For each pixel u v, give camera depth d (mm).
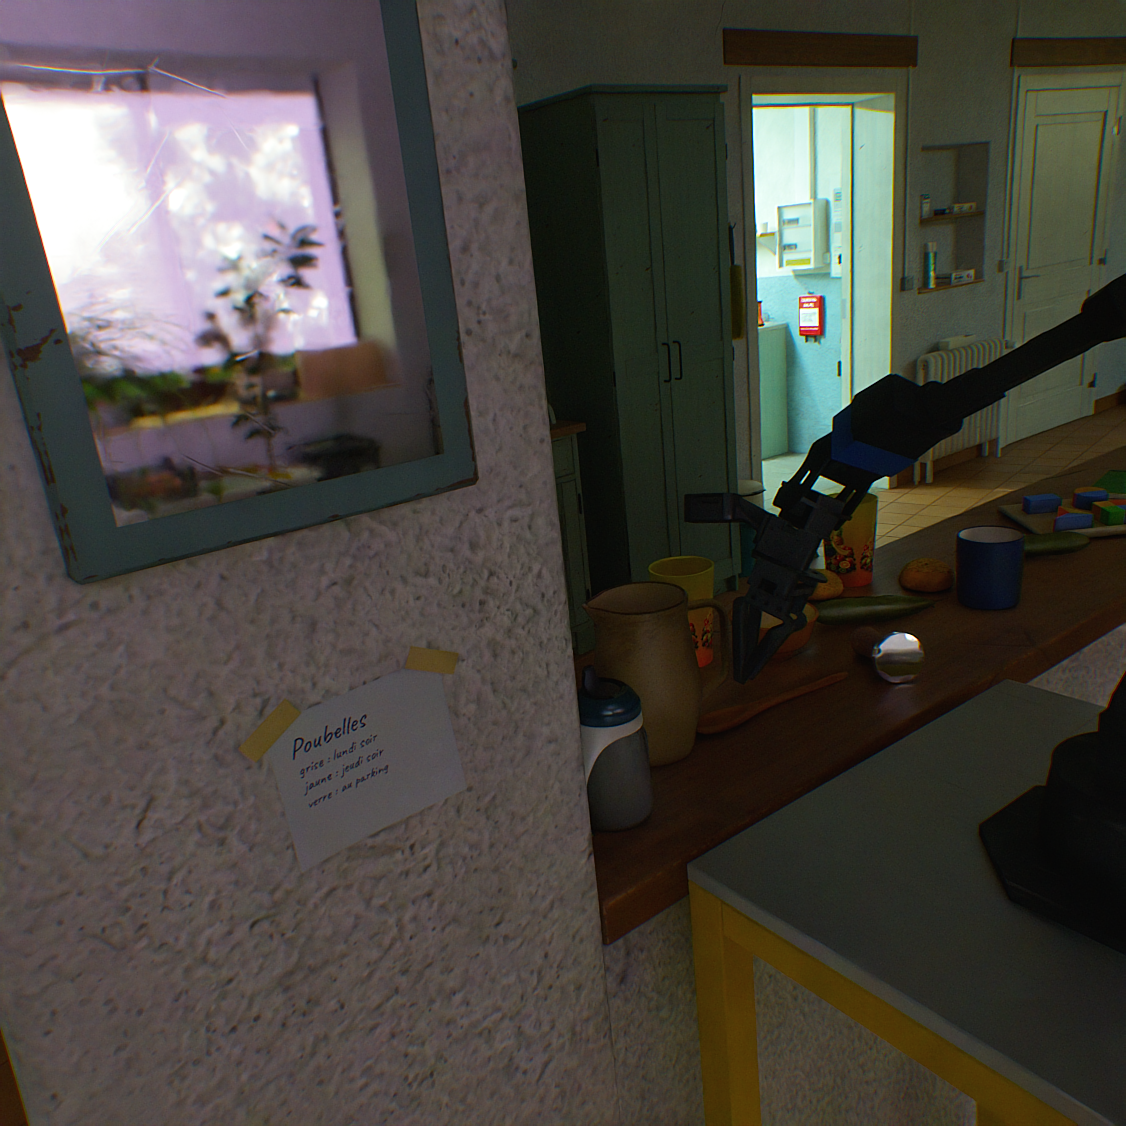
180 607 535
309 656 587
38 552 488
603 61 3931
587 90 3343
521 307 632
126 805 538
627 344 3651
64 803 518
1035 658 1183
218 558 542
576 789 745
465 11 571
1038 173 5971
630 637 953
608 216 3476
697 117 3640
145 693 533
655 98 3531
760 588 843
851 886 758
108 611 513
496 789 696
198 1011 588
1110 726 683
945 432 766
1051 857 751
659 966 940
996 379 712
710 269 3835
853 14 4746
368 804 628
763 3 4386
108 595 511
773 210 6461
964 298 5770
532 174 3700
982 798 853
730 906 777
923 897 738
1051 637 1205
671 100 3577
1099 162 6372
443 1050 712
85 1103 558
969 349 5684
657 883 838
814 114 6046
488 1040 738
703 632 1207
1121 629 1437
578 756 741
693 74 4221
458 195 590
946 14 5164
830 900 745
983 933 696
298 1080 641
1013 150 5768
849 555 1417
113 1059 562
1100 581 1358
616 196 3491
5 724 494
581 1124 821
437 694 645
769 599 840
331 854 618
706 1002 836
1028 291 6152
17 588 485
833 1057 1169
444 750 655
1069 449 6095
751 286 4664
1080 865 717
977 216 5782
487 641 666
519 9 3663
